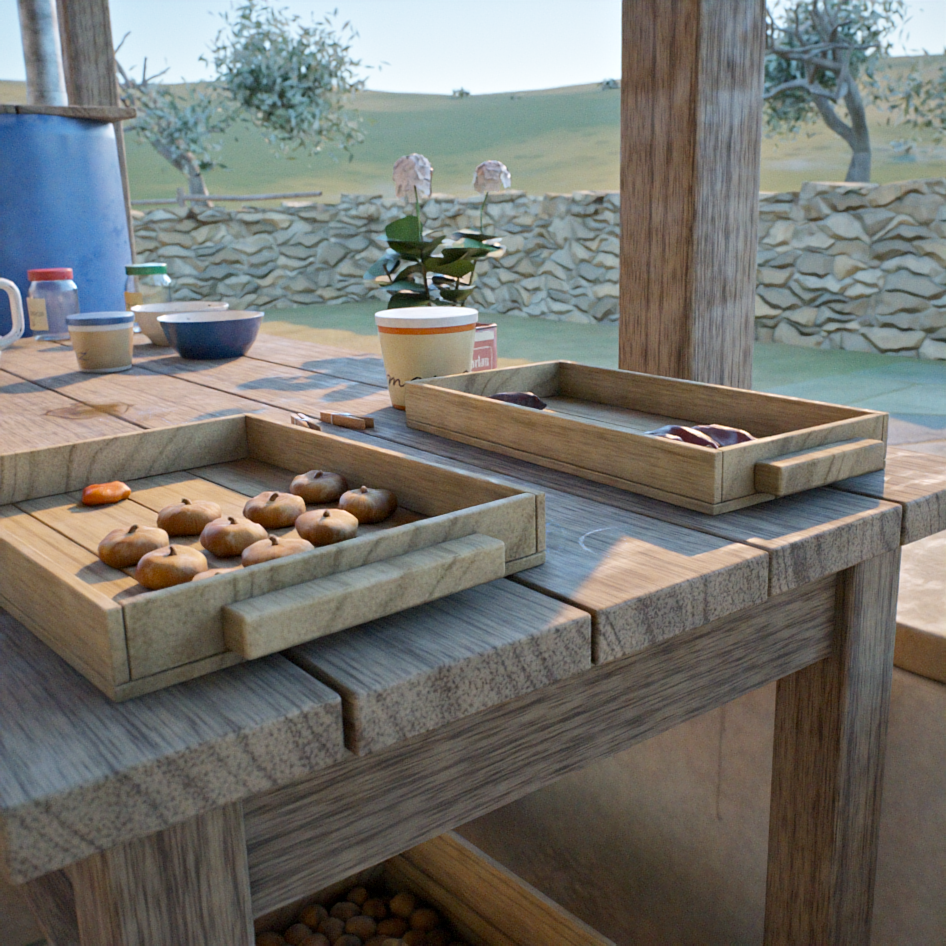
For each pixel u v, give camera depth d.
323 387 1.282
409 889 1.194
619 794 1.292
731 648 0.771
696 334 1.187
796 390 5.457
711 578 0.624
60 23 2.614
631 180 1.210
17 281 1.898
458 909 1.120
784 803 0.925
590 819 1.346
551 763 0.676
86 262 1.978
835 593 0.844
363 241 10.963
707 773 1.165
